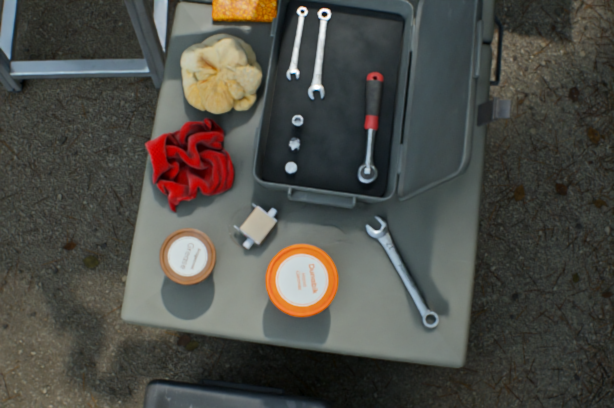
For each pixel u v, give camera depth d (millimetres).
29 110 2319
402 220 1530
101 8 2396
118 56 2366
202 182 1487
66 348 2184
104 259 2236
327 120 1532
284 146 1518
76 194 2274
